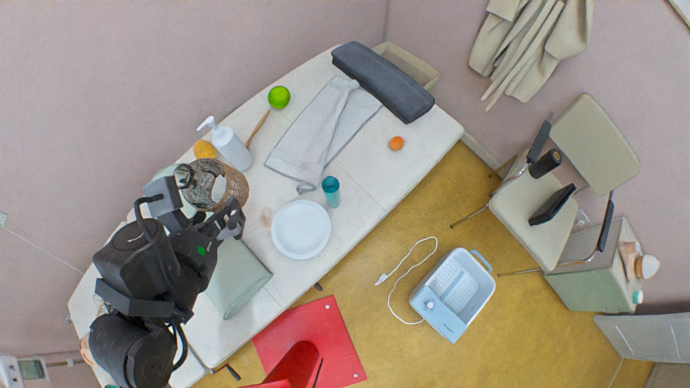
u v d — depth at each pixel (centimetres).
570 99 66.4
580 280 79.8
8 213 24.2
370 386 99.9
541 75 68.8
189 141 88.1
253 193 68.2
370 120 75.5
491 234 124.8
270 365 103.4
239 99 93.7
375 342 108.4
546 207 73.8
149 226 16.9
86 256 68.7
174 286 16.7
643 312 59.0
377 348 107.3
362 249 124.9
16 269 29.9
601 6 28.7
